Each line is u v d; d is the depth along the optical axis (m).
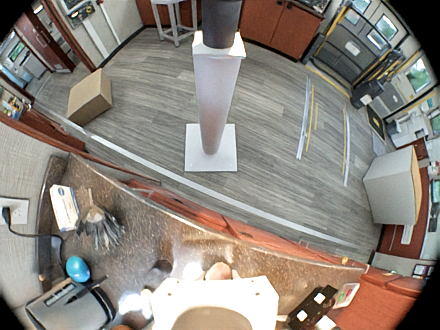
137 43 1.537
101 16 0.800
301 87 1.414
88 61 1.183
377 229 1.089
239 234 0.469
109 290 0.216
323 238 1.097
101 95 1.083
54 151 0.228
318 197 1.174
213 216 0.690
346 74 1.426
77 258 0.201
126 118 1.277
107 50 1.318
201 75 0.391
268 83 1.395
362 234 1.088
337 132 1.319
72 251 0.228
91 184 0.263
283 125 1.297
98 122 1.269
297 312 0.198
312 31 0.887
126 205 0.259
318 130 1.307
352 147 1.294
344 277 0.226
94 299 0.175
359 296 0.172
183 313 0.083
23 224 0.135
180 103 1.312
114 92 1.344
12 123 0.082
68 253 0.225
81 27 0.683
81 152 0.346
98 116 1.284
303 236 1.105
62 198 0.211
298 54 1.304
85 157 0.350
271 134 1.274
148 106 1.303
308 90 1.413
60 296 0.107
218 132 0.797
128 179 0.665
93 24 0.800
